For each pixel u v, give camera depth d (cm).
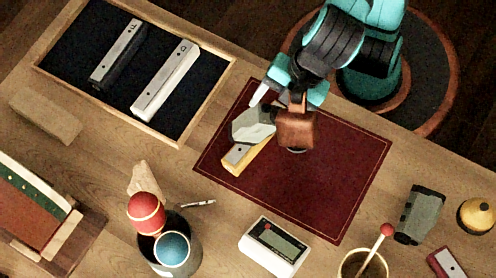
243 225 142.2
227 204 144.6
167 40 163.1
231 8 268.1
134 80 159.2
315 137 105.6
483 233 135.5
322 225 140.2
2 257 144.3
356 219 140.5
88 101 158.8
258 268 138.0
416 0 261.4
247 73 158.0
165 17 167.1
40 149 154.6
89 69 161.7
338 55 102.3
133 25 159.9
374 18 165.0
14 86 162.6
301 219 141.2
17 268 142.9
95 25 167.1
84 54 163.7
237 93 156.0
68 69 162.3
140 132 154.0
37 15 275.7
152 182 146.8
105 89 156.5
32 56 165.9
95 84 155.2
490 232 136.7
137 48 161.8
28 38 271.2
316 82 109.6
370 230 139.2
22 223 119.4
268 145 149.2
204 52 160.7
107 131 154.9
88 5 169.9
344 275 135.2
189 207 145.1
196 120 151.8
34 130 156.9
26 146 155.3
